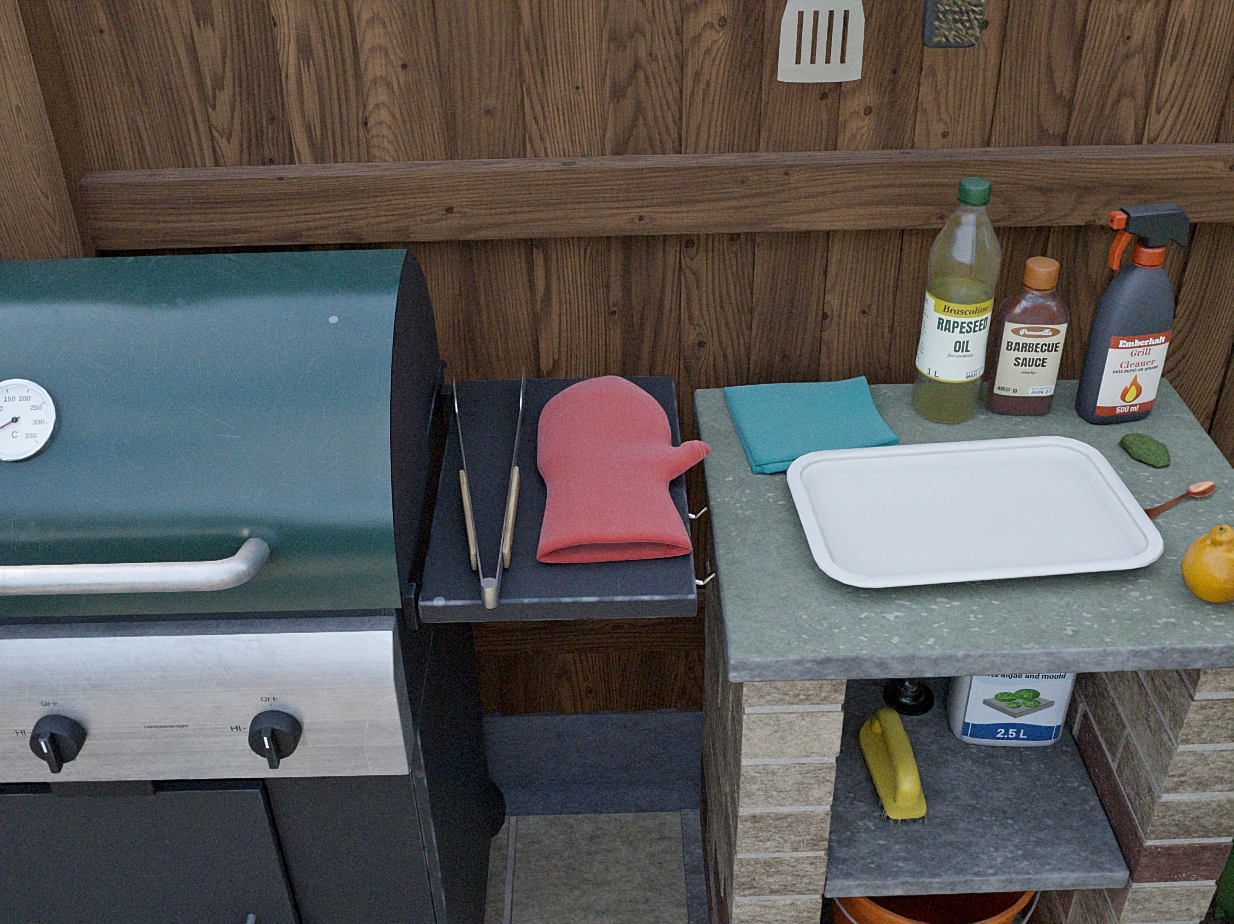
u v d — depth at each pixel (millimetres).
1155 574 1325
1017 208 1574
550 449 1362
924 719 1710
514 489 1305
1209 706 1335
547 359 1735
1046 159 1539
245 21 1479
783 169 1542
